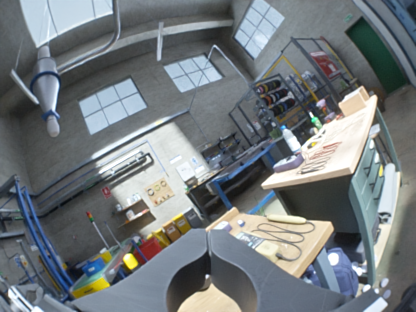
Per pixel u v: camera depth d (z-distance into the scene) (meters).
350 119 0.812
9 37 1.116
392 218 0.550
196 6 4.281
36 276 1.619
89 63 4.064
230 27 5.521
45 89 1.168
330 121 1.145
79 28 2.763
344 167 0.431
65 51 3.047
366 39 2.213
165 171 4.340
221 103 5.448
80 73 4.142
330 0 2.179
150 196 4.095
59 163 3.595
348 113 0.896
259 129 5.600
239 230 0.633
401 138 1.122
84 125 4.051
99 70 4.580
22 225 2.097
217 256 0.061
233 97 5.663
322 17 2.750
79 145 3.886
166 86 5.067
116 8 1.242
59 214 3.274
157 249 1.994
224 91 5.629
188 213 3.812
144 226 3.872
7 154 2.383
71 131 3.896
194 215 3.838
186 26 4.455
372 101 0.734
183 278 0.054
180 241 0.071
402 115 1.361
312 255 0.291
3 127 2.350
